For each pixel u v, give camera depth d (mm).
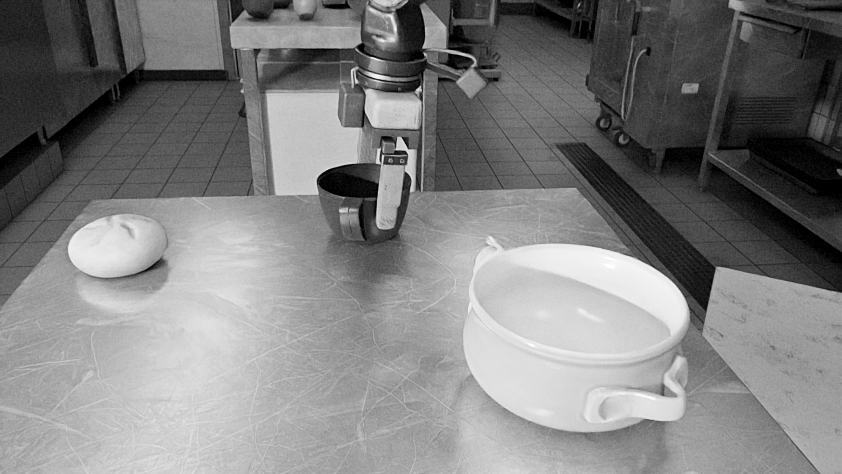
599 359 401
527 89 4973
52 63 3025
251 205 783
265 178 2018
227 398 476
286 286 618
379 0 593
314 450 433
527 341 413
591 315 546
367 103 631
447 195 823
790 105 3296
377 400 478
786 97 3274
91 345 530
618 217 2917
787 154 2983
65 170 3279
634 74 3265
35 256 2483
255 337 544
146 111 4231
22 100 2731
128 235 620
